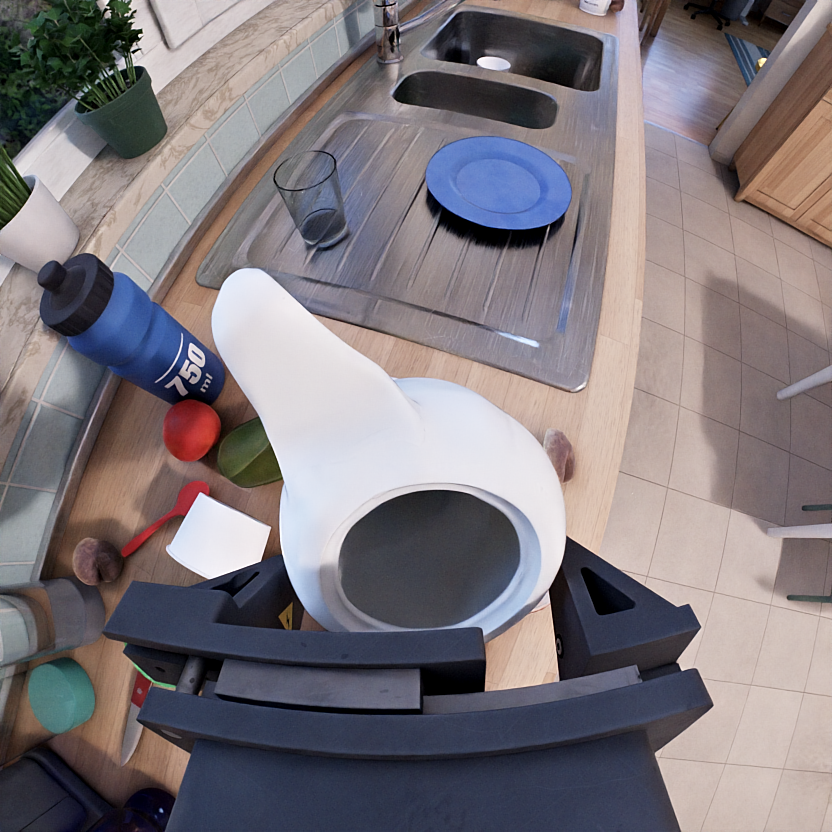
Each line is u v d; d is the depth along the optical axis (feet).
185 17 1.138
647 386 4.396
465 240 1.476
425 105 2.133
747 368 4.432
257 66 1.322
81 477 1.234
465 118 1.709
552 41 2.291
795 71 3.574
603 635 0.267
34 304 0.948
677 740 3.147
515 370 1.296
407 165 1.625
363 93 1.815
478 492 0.285
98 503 1.211
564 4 2.335
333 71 1.839
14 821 0.627
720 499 3.961
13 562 0.985
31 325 0.924
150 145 1.118
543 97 1.838
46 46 0.654
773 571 3.643
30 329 0.919
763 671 3.282
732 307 4.712
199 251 1.516
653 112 6.138
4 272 0.996
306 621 1.053
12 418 0.890
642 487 4.061
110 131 0.968
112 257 1.154
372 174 1.614
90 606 1.028
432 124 1.705
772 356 4.477
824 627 3.345
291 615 0.353
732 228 5.175
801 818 2.612
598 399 1.273
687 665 3.420
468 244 1.469
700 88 6.622
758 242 5.101
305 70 1.690
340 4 1.564
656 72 6.747
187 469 1.244
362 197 1.570
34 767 0.813
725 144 5.337
